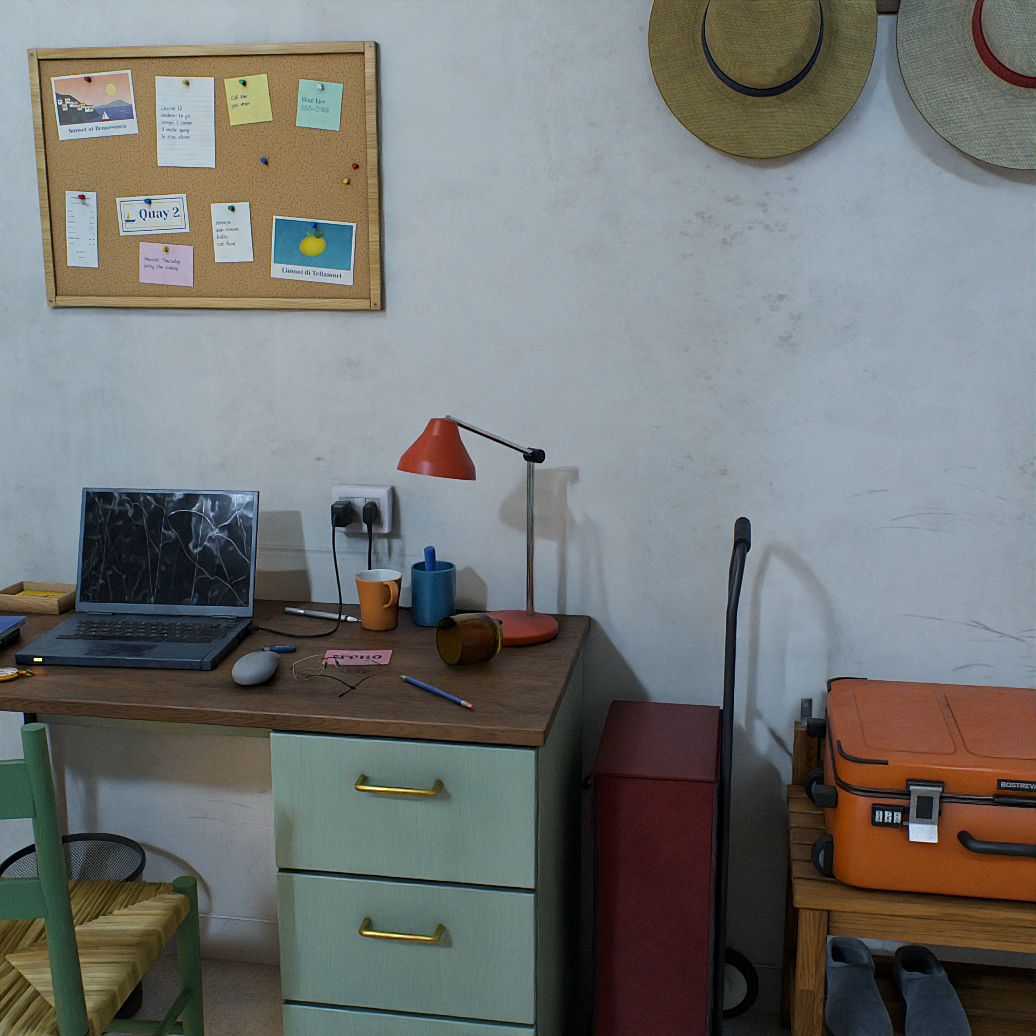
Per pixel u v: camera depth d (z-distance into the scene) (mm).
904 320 2148
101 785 2591
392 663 2079
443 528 2357
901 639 2262
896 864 1890
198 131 2265
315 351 2326
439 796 1858
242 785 2538
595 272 2215
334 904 1924
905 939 1904
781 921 2412
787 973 2370
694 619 2316
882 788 1869
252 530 2267
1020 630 2225
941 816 1863
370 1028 1959
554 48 2148
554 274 2227
